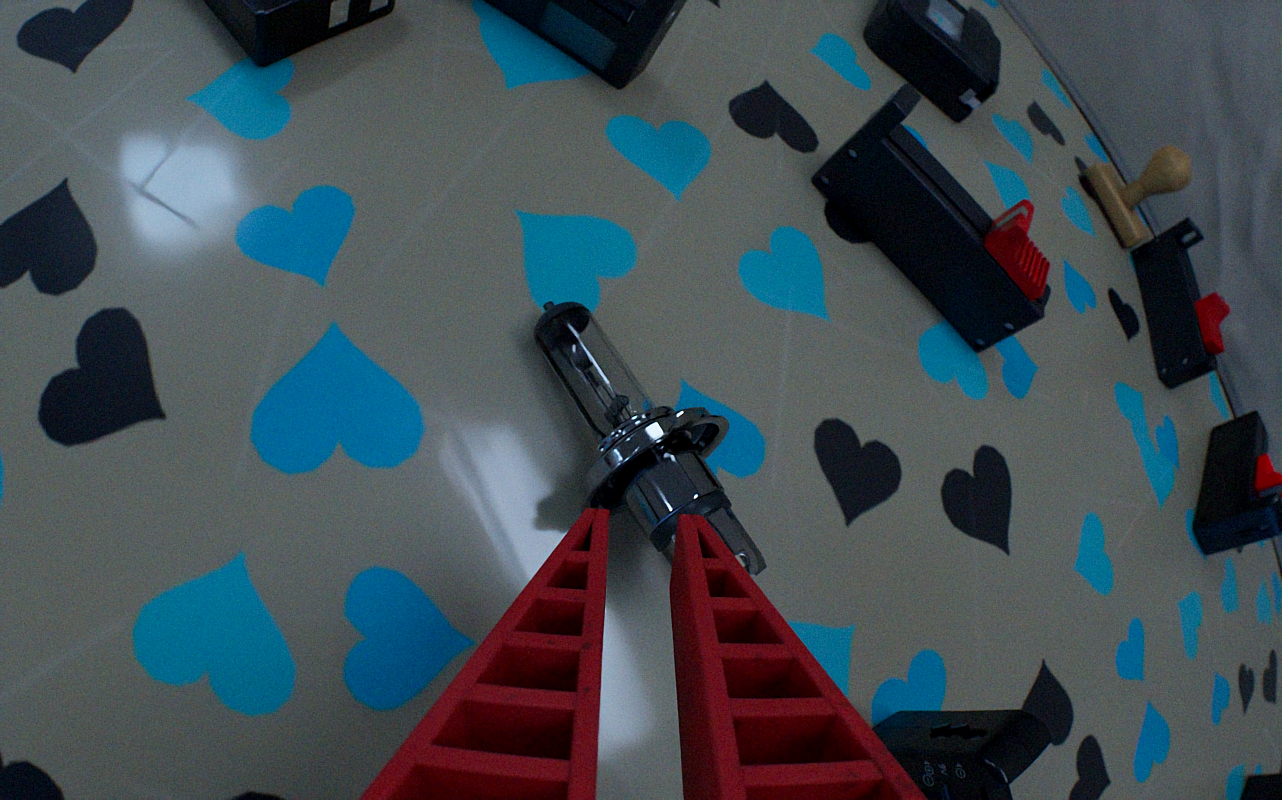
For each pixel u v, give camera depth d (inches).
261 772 5.11
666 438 6.52
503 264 7.93
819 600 7.94
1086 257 13.91
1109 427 11.88
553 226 8.38
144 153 6.62
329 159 7.54
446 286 7.57
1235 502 11.51
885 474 9.00
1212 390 15.31
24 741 4.18
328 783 5.32
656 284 8.64
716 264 9.13
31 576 4.78
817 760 3.07
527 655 3.37
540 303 7.94
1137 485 11.73
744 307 9.05
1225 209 14.55
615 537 7.29
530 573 6.82
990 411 10.36
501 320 7.68
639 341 8.26
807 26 12.45
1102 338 12.92
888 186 9.68
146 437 5.75
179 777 4.76
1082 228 14.38
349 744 5.54
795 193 10.28
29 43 6.31
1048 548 9.90
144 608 5.21
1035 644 9.11
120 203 6.33
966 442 9.87
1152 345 14.05
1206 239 15.36
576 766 2.56
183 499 5.72
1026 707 8.64
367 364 6.92
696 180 9.56
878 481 8.91
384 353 7.03
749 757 3.05
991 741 5.62
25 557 4.81
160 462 5.73
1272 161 12.79
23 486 5.02
